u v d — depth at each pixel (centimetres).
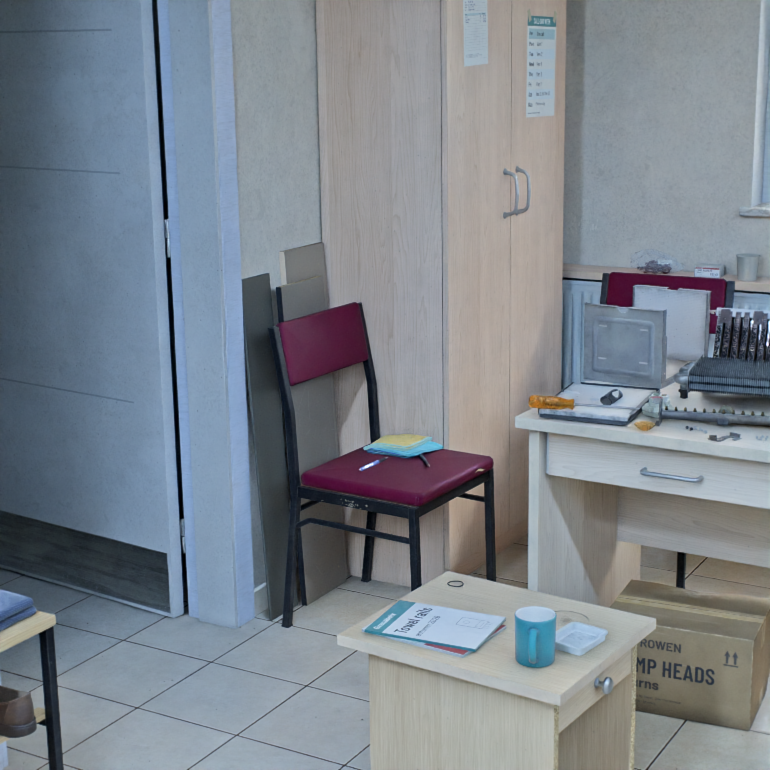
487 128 408.2
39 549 431.8
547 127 443.9
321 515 416.9
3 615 282.0
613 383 353.8
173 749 330.4
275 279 397.9
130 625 401.1
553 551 339.8
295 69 395.6
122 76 372.7
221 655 380.7
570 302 481.3
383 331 411.4
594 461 321.9
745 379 317.7
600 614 296.6
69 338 405.2
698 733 334.1
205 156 368.0
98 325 397.2
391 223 402.4
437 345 403.3
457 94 390.3
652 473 311.3
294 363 382.3
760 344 335.6
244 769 320.7
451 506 413.9
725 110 453.0
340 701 352.9
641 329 347.6
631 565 385.9
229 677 367.2
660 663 339.8
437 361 404.4
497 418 434.8
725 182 457.8
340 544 426.7
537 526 330.8
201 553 397.5
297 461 384.8
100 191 386.0
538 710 267.7
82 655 382.0
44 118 392.9
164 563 401.0
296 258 402.4
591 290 476.8
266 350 394.1
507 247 428.1
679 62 457.2
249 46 376.2
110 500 409.0
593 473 322.7
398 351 410.2
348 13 395.2
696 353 371.1
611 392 330.4
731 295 437.5
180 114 369.2
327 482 379.8
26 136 398.5
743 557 357.2
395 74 391.8
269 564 400.0
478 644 279.8
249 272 386.9
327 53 401.3
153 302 382.9
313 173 408.9
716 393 320.4
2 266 415.6
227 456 385.4
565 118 480.6
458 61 388.8
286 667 372.5
